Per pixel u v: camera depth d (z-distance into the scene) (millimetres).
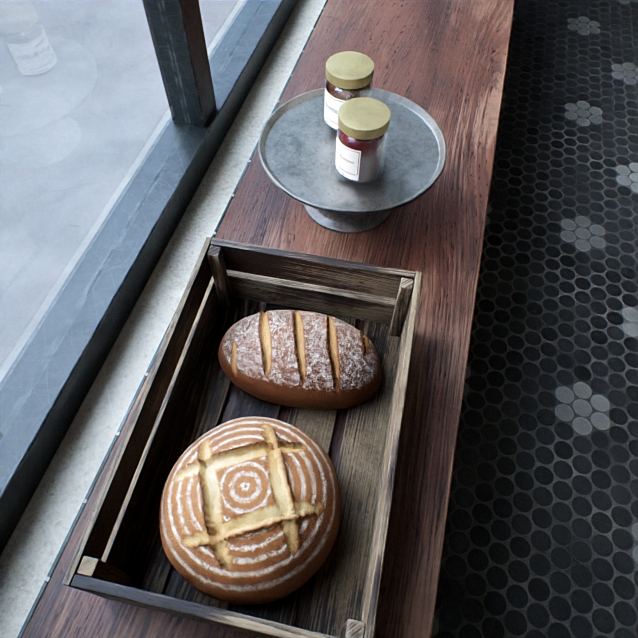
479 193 929
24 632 579
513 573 1068
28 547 624
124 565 606
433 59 1138
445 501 653
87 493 657
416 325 786
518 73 1946
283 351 657
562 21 2129
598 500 1144
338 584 596
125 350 763
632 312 1399
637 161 1702
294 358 655
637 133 1774
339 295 738
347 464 668
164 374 626
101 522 530
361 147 724
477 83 1094
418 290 663
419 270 840
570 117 1816
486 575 1066
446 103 1060
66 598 596
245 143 996
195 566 534
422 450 687
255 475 552
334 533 576
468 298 812
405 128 849
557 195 1622
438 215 902
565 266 1478
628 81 1923
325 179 787
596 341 1352
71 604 593
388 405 710
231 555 523
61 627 581
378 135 710
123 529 588
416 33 1190
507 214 1580
